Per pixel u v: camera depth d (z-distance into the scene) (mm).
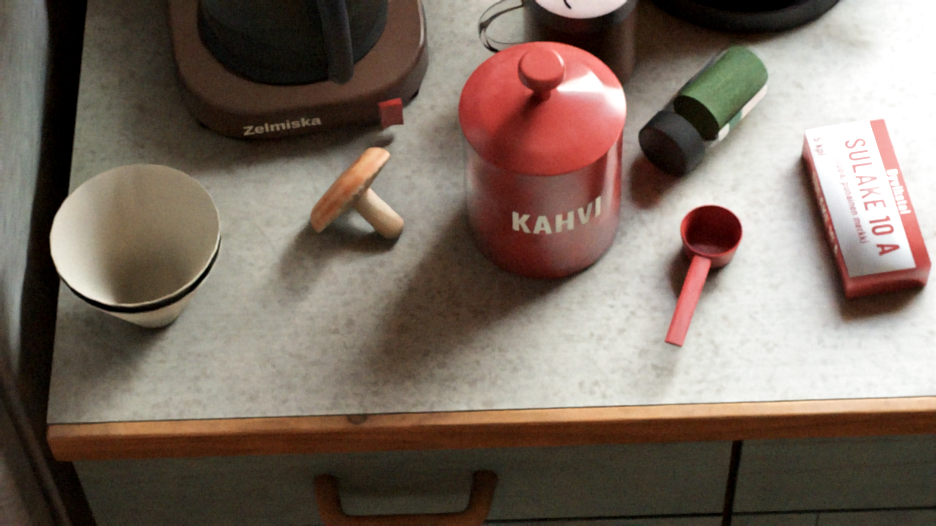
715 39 1593
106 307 1446
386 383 1448
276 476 1524
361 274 1494
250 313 1480
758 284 1480
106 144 1560
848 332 1458
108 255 1465
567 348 1458
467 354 1458
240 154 1551
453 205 1522
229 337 1470
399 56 1546
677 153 1499
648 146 1519
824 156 1503
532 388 1442
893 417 1429
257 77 1536
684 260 1492
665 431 1439
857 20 1598
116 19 1621
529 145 1388
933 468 1531
